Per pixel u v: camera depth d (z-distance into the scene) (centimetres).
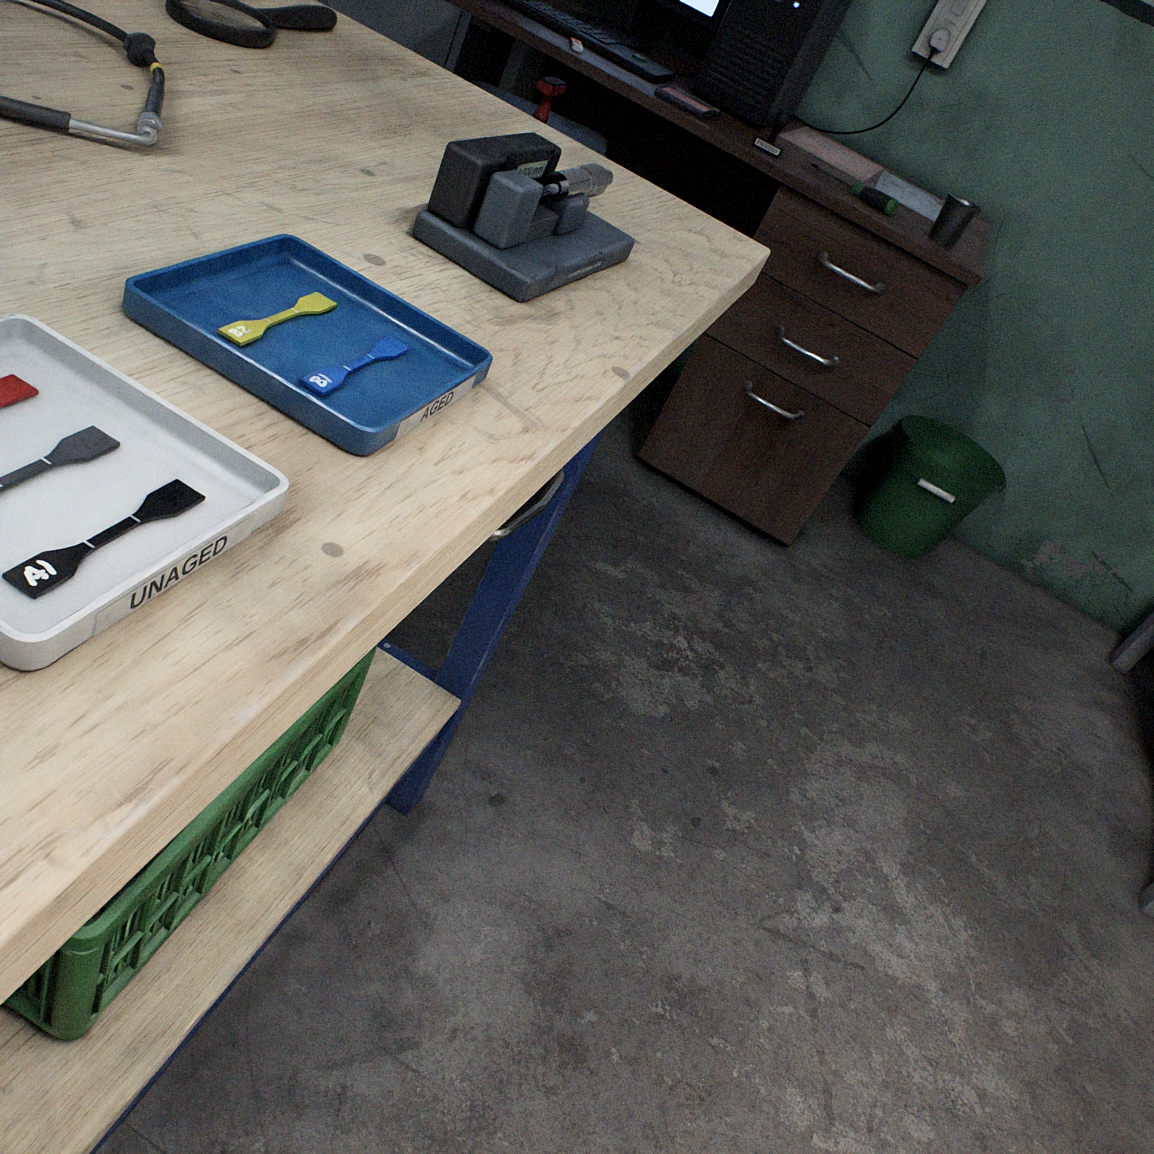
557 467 52.6
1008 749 202.3
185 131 59.7
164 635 30.3
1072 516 256.4
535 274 59.2
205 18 74.0
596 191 67.7
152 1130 94.6
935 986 146.9
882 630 218.5
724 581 208.7
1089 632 258.6
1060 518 257.8
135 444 36.0
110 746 26.8
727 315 205.8
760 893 147.5
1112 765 213.3
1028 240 231.5
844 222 189.2
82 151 52.6
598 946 129.9
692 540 216.3
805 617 210.3
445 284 57.5
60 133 53.2
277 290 48.6
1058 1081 142.0
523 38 194.3
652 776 157.0
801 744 177.6
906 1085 131.7
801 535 237.4
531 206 59.4
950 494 232.9
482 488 43.1
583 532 202.0
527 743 151.9
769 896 147.7
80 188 49.4
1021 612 251.8
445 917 124.4
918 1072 134.0
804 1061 128.7
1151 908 177.8
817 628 208.8
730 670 186.0
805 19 192.5
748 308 203.5
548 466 50.1
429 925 122.8
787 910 147.0
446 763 142.9
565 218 64.8
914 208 207.7
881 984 143.3
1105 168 218.9
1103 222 223.8
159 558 32.2
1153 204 218.4
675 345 67.7
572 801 146.7
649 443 226.0
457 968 119.9
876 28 223.6
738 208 237.7
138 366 40.1
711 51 201.6
